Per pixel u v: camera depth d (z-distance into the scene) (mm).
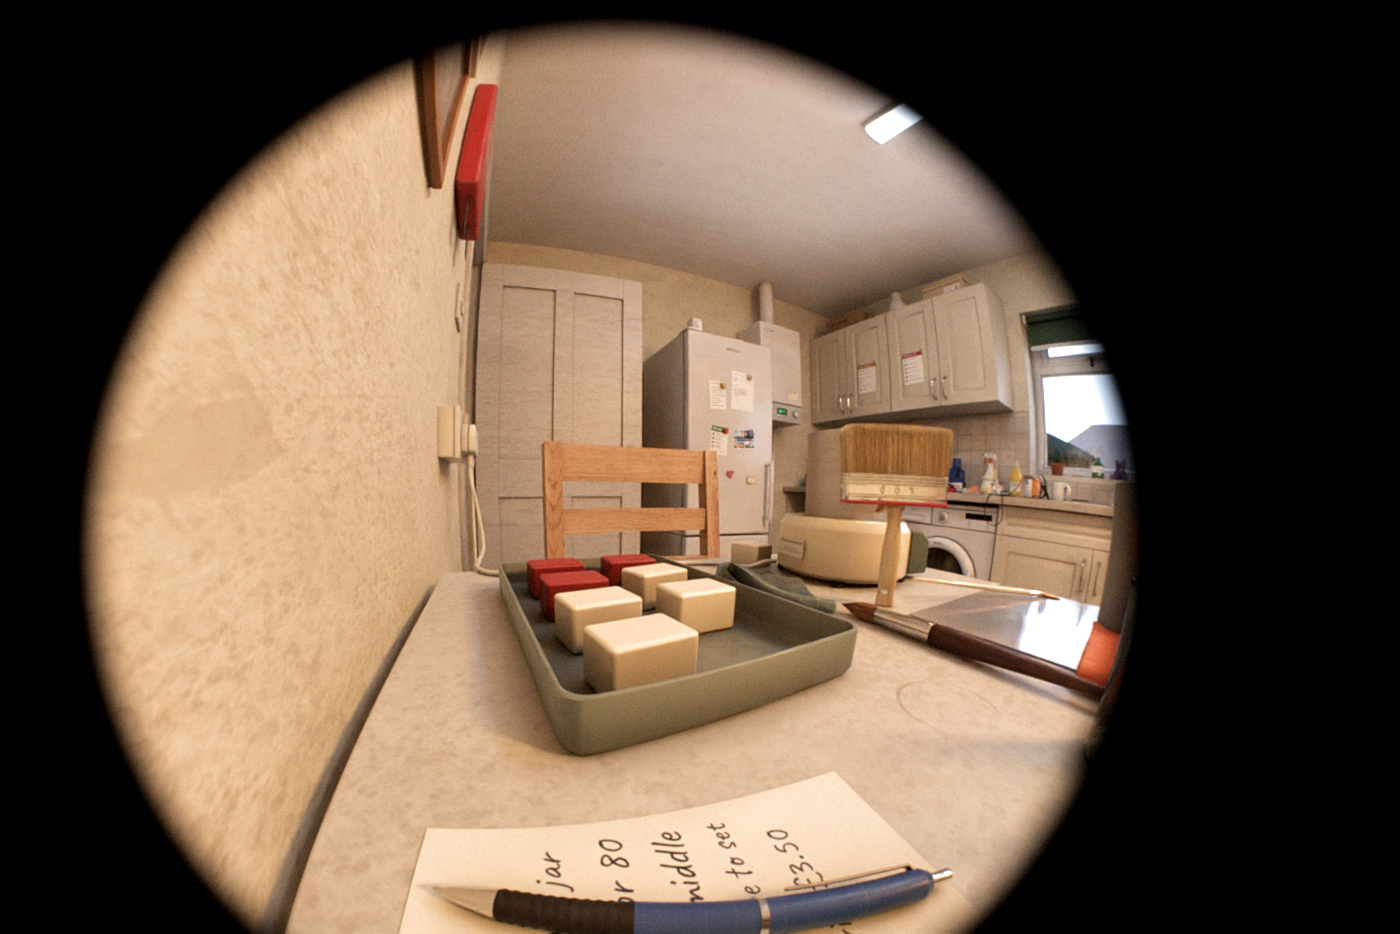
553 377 1725
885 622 257
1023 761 94
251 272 78
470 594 364
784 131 977
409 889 73
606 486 1875
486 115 408
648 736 143
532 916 65
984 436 1700
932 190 1027
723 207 1573
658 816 107
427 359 431
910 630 234
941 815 86
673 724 147
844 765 122
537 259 2002
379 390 247
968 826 77
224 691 78
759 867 83
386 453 275
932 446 271
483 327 1574
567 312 1678
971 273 1508
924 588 373
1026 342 1351
